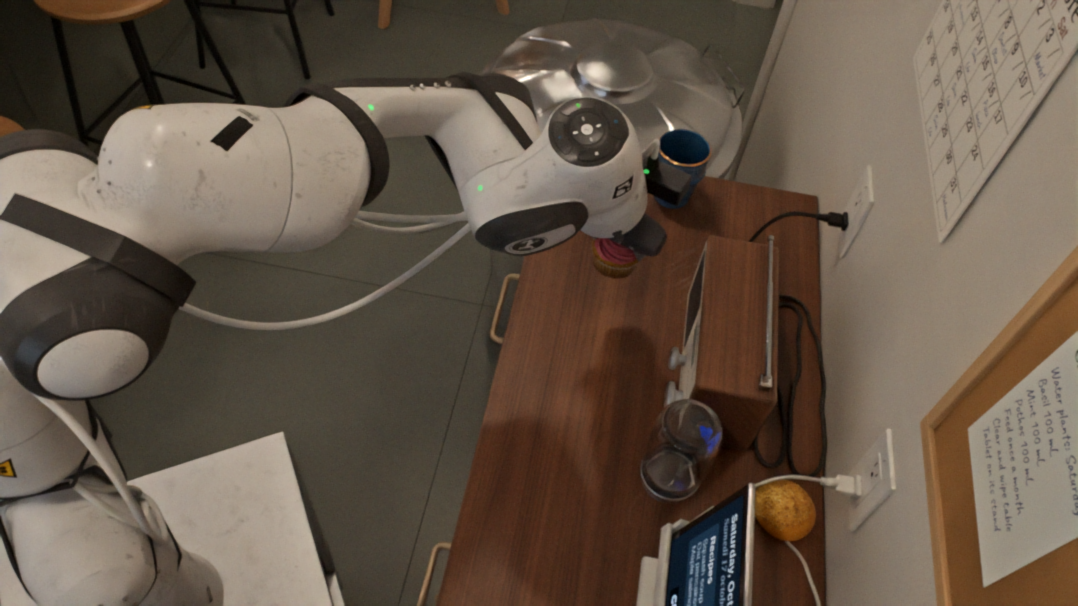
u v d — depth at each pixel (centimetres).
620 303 119.2
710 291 104.3
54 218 54.2
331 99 66.7
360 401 199.7
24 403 61.5
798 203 133.2
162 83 261.3
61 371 52.9
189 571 99.8
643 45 167.9
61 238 53.7
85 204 56.4
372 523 182.2
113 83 245.2
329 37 279.9
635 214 86.2
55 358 52.3
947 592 65.6
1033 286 64.3
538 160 74.8
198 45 260.1
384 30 283.9
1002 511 60.1
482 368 207.3
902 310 90.5
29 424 62.9
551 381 110.8
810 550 99.3
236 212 58.2
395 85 73.5
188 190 55.7
